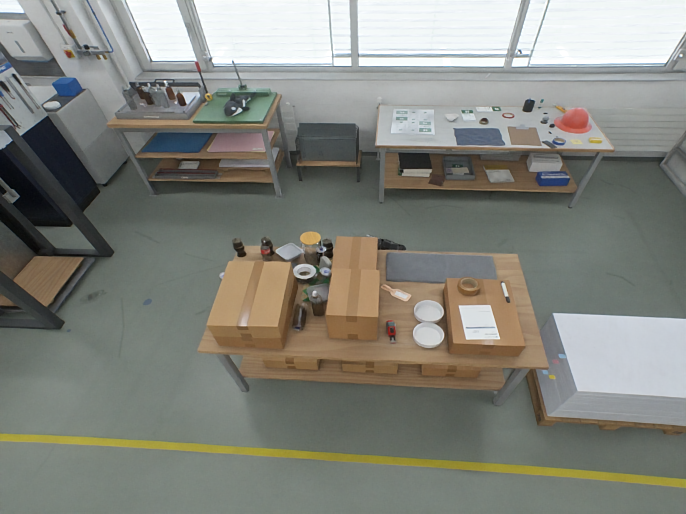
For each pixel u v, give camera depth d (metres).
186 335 2.920
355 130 3.897
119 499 2.196
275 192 4.102
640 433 2.367
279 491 2.198
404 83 3.835
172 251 3.536
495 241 3.524
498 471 2.240
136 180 4.320
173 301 3.143
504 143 3.321
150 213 3.917
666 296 3.060
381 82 3.842
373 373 2.470
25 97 3.263
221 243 3.592
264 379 2.663
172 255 3.501
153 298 3.169
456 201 3.928
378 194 4.036
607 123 3.914
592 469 2.238
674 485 2.182
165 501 2.181
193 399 2.578
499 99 3.898
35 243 3.413
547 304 3.034
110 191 4.191
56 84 3.692
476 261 2.384
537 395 2.521
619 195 3.937
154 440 2.405
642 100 3.812
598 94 3.791
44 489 2.245
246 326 1.844
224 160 4.035
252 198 4.042
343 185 4.157
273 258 2.456
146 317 3.041
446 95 3.903
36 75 4.028
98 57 3.615
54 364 2.782
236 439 2.396
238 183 4.230
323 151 3.994
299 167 4.083
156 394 2.608
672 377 2.028
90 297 3.193
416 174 3.896
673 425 2.275
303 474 2.254
